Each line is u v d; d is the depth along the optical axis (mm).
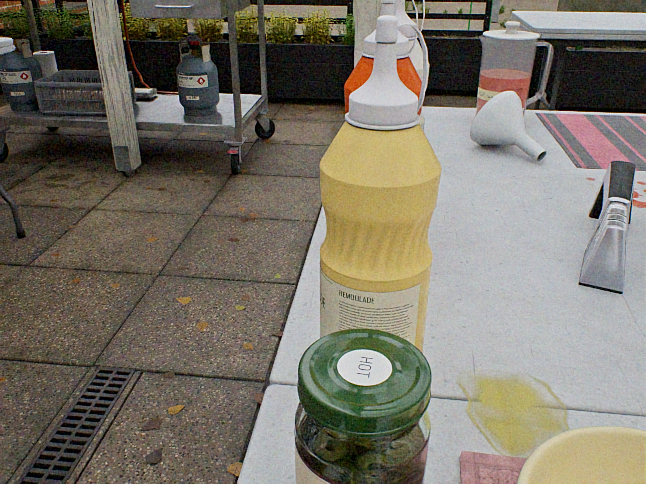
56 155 3189
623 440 342
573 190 852
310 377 301
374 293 402
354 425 281
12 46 2114
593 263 606
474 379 488
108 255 2192
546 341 534
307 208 2572
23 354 1673
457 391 475
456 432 436
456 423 444
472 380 487
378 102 363
